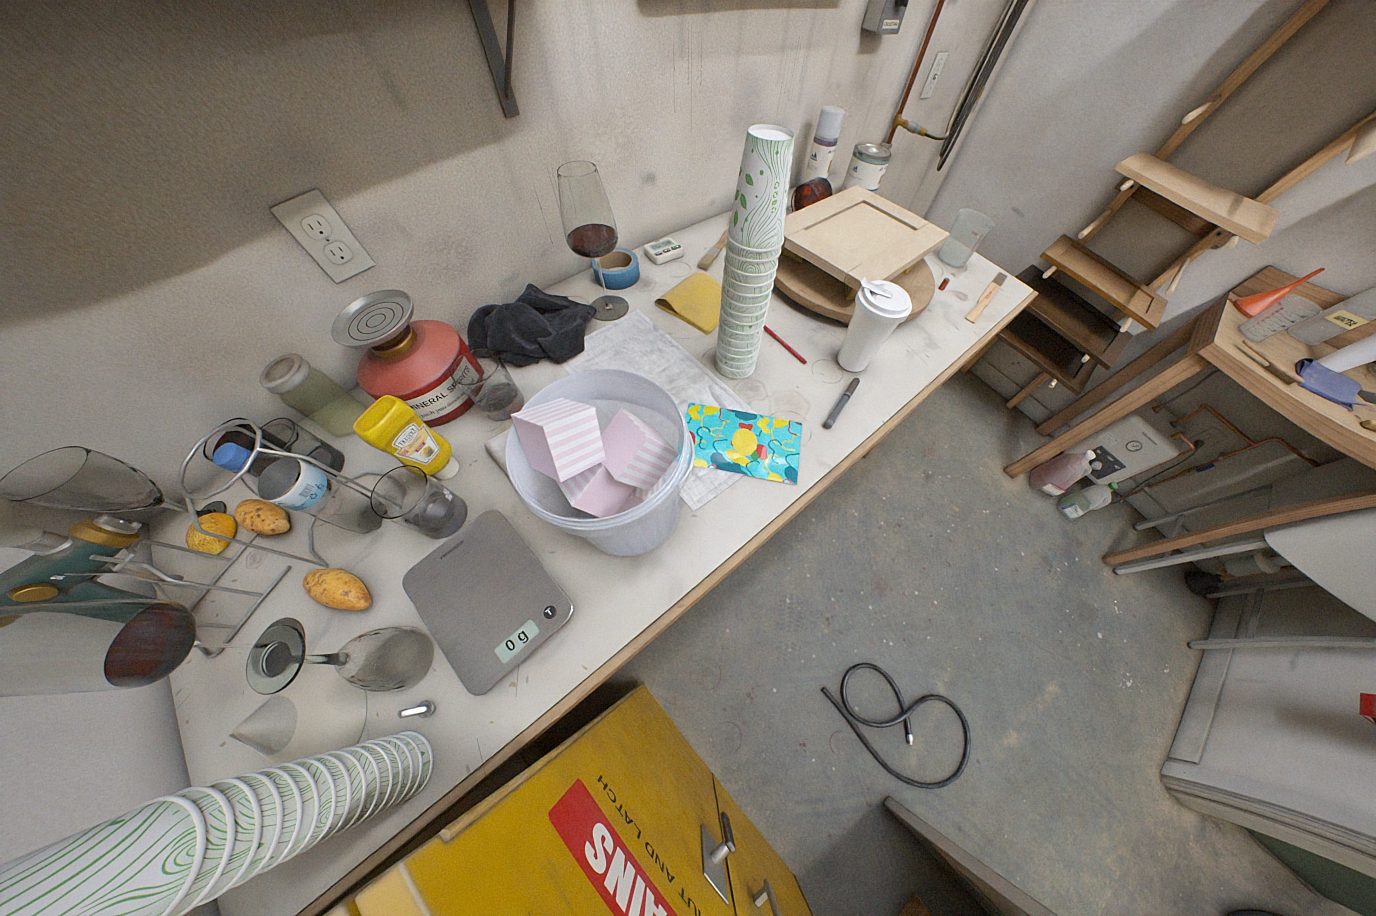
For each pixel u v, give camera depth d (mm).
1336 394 748
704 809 719
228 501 483
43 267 282
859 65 727
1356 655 927
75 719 301
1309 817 784
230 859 176
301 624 420
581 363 614
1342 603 1033
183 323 364
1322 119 723
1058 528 1512
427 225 486
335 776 262
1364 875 855
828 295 664
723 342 556
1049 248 1107
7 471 345
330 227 403
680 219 782
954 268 802
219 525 442
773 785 1095
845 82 745
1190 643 1303
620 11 423
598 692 1183
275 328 440
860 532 1460
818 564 1398
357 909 156
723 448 550
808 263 705
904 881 991
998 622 1331
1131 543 1501
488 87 407
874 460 1606
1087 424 1217
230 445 295
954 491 1561
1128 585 1415
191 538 422
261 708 338
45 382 321
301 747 330
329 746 350
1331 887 936
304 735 332
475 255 566
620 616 448
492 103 424
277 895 305
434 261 530
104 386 349
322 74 307
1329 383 759
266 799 206
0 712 276
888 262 610
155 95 262
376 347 455
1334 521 798
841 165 968
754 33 549
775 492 528
